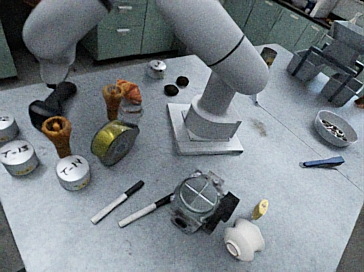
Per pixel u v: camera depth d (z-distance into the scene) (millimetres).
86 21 326
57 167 417
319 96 1103
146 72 811
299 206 573
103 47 2016
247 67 370
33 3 1488
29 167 427
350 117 1042
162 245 417
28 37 329
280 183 612
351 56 973
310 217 557
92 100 635
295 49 2973
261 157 664
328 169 714
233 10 3435
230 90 526
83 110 599
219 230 469
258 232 405
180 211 416
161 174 528
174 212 415
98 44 1960
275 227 510
